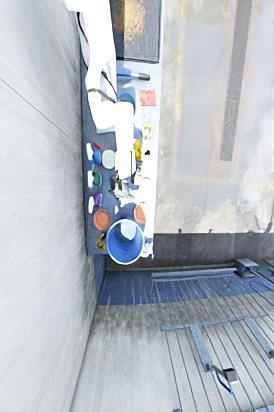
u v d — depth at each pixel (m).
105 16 0.269
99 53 0.298
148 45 0.743
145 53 0.751
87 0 0.248
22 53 0.315
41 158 0.419
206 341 0.989
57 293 0.533
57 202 0.534
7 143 0.289
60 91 0.517
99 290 1.432
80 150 0.785
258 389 0.715
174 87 1.482
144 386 0.738
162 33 0.740
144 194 0.942
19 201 0.332
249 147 1.721
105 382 0.746
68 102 0.594
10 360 0.295
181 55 1.415
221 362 0.853
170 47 1.388
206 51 1.426
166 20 1.327
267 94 1.591
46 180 0.452
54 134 0.491
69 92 0.598
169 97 1.501
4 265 0.287
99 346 0.935
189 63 1.439
